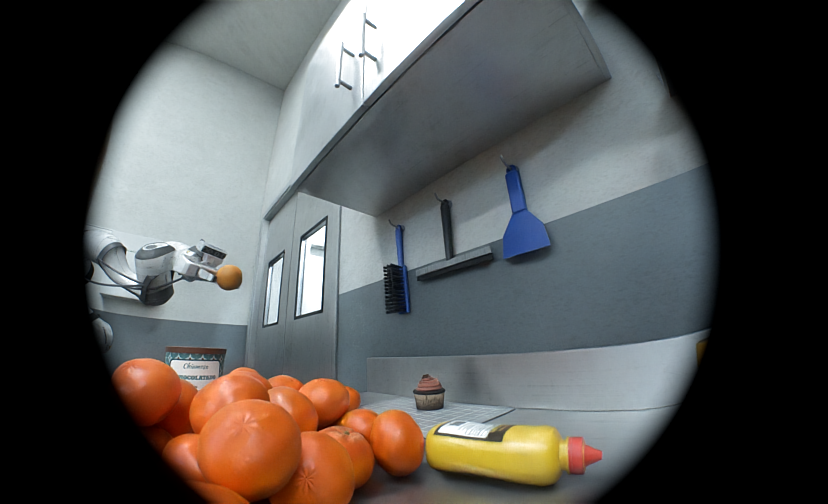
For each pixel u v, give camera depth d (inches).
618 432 11.02
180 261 26.06
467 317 25.83
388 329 34.04
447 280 28.52
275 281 98.73
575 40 16.67
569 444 7.68
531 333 21.08
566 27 15.83
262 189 105.09
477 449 8.60
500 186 25.92
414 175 31.63
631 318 16.22
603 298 17.76
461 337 25.89
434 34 16.78
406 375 28.10
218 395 7.45
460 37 16.93
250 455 5.19
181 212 83.51
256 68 111.99
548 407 17.54
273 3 86.93
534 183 23.34
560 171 21.75
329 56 33.02
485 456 8.35
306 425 9.06
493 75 19.74
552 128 22.86
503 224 24.91
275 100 120.20
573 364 17.03
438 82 20.30
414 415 18.97
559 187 21.60
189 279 29.91
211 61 102.97
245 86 111.46
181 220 82.94
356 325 39.50
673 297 14.60
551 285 20.67
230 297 87.10
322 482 6.34
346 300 42.94
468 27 16.27
